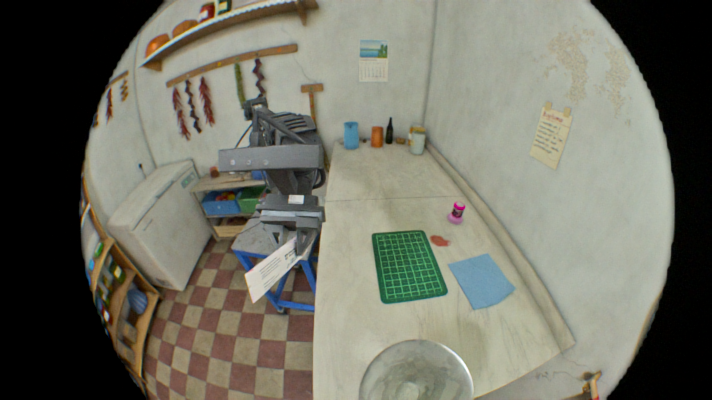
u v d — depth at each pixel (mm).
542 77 442
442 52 1074
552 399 319
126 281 689
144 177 1183
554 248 490
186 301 1150
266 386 835
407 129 1618
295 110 1391
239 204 1501
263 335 1104
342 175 1134
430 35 1133
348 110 1458
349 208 898
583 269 372
